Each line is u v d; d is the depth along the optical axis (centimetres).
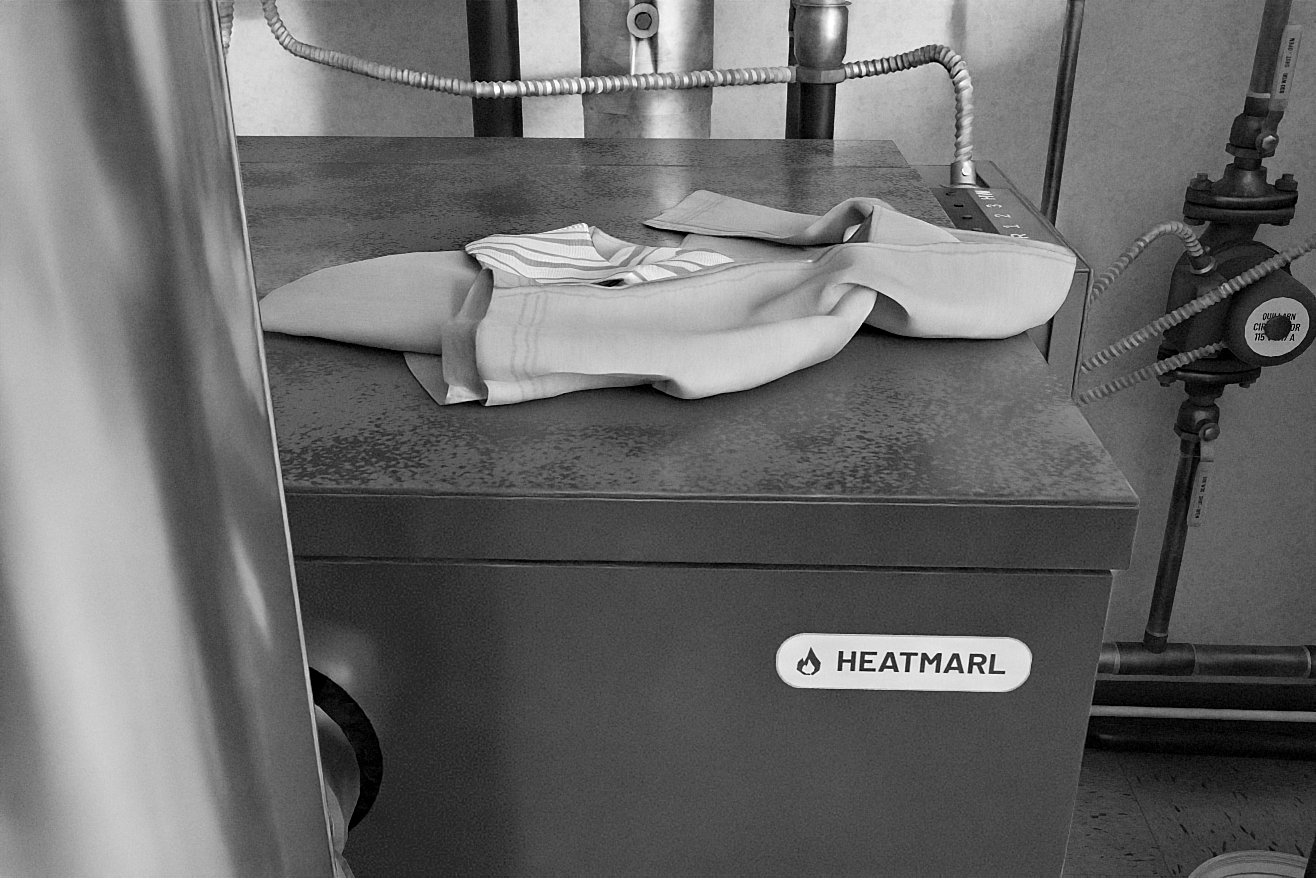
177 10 19.0
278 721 24.2
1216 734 156.2
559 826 46.1
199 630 21.5
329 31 130.5
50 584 19.2
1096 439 43.4
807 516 40.0
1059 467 41.4
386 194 75.0
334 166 81.8
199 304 20.3
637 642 42.7
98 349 18.6
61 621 19.5
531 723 44.2
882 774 44.6
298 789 25.4
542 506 40.2
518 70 106.6
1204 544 151.7
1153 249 137.0
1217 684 159.4
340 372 49.0
